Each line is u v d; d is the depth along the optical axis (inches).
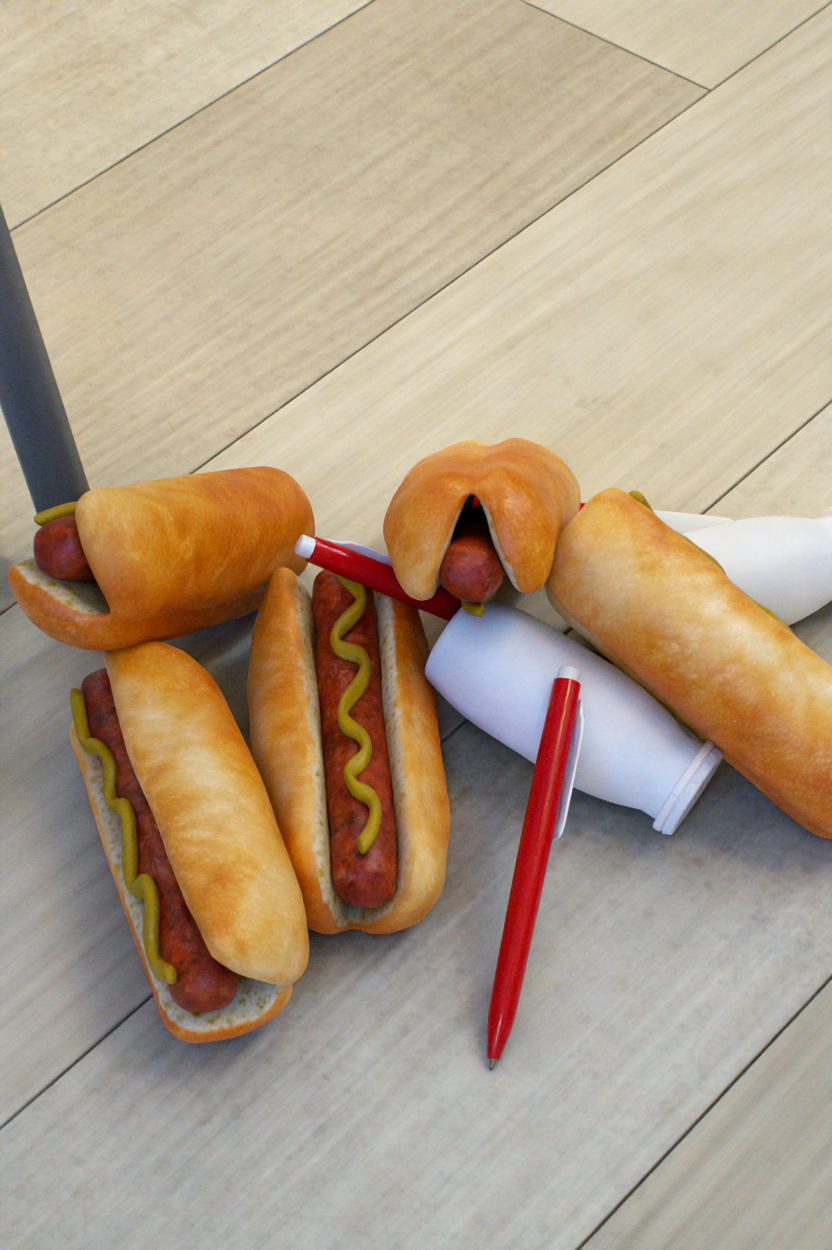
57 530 34.74
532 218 46.38
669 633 35.39
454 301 44.80
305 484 41.69
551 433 42.59
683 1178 33.23
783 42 50.15
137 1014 34.78
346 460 42.08
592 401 43.13
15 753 37.80
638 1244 32.58
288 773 35.58
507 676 36.30
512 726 36.46
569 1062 34.38
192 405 42.91
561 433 42.59
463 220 46.31
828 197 46.92
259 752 36.26
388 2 50.86
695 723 35.98
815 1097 34.08
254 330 44.21
